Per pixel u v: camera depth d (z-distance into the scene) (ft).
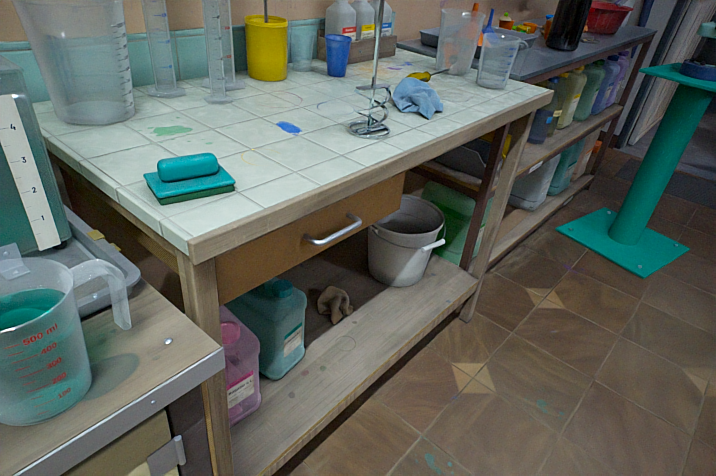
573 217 8.267
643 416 4.898
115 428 1.465
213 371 1.704
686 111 6.387
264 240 2.391
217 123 2.878
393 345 4.404
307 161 2.569
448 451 4.348
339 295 4.749
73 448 1.375
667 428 4.807
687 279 7.025
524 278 6.651
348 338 4.421
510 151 4.552
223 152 2.554
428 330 4.779
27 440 1.351
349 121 3.140
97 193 2.418
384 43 4.588
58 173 3.012
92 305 1.739
